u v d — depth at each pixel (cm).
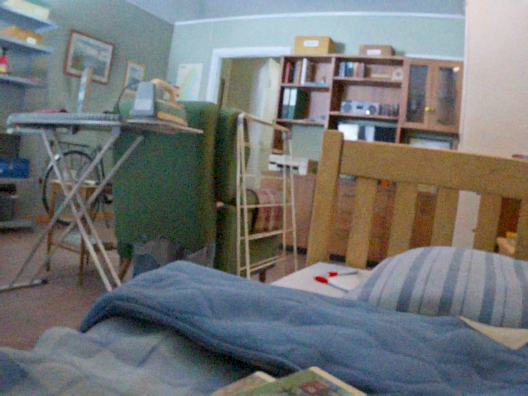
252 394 31.3
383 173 109.5
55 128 186.4
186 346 45.0
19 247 271.5
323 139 116.1
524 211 93.8
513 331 42.6
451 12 359.3
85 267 253.7
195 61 494.7
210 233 191.9
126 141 198.4
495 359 37.7
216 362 43.6
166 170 189.6
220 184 188.3
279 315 46.1
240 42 467.6
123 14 428.8
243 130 193.0
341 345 39.4
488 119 210.1
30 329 150.7
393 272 68.1
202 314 45.6
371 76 381.8
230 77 593.6
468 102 214.7
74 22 372.2
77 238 236.6
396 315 48.7
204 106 177.3
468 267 66.2
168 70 512.8
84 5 378.2
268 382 35.3
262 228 215.7
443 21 369.7
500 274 65.8
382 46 372.4
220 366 42.7
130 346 43.0
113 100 441.0
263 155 589.9
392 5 373.3
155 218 197.2
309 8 416.5
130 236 207.1
